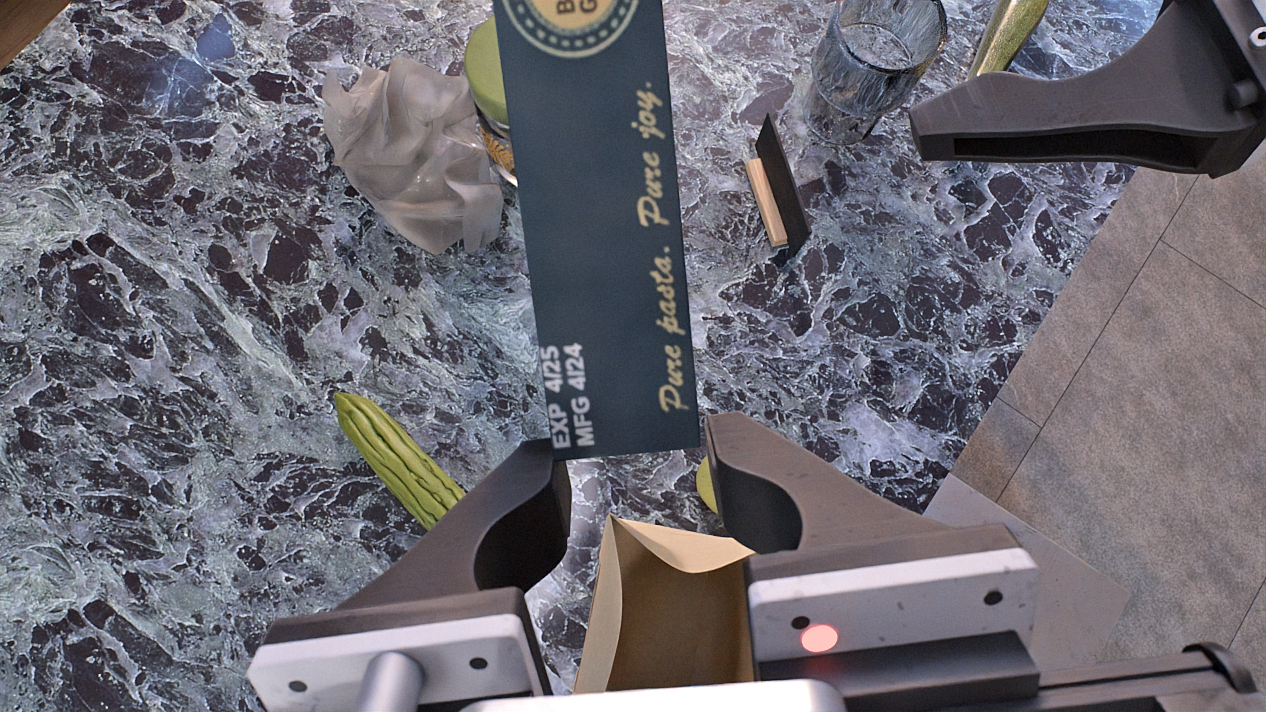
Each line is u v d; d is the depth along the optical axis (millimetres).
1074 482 1329
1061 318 1389
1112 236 1425
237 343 575
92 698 522
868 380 587
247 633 534
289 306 582
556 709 100
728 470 163
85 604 534
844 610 114
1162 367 1377
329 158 607
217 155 605
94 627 531
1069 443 1343
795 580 115
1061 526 1313
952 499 841
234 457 558
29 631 529
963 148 216
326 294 585
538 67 158
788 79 636
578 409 174
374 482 558
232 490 553
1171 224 1434
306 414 566
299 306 582
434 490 521
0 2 891
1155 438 1350
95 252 585
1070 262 612
